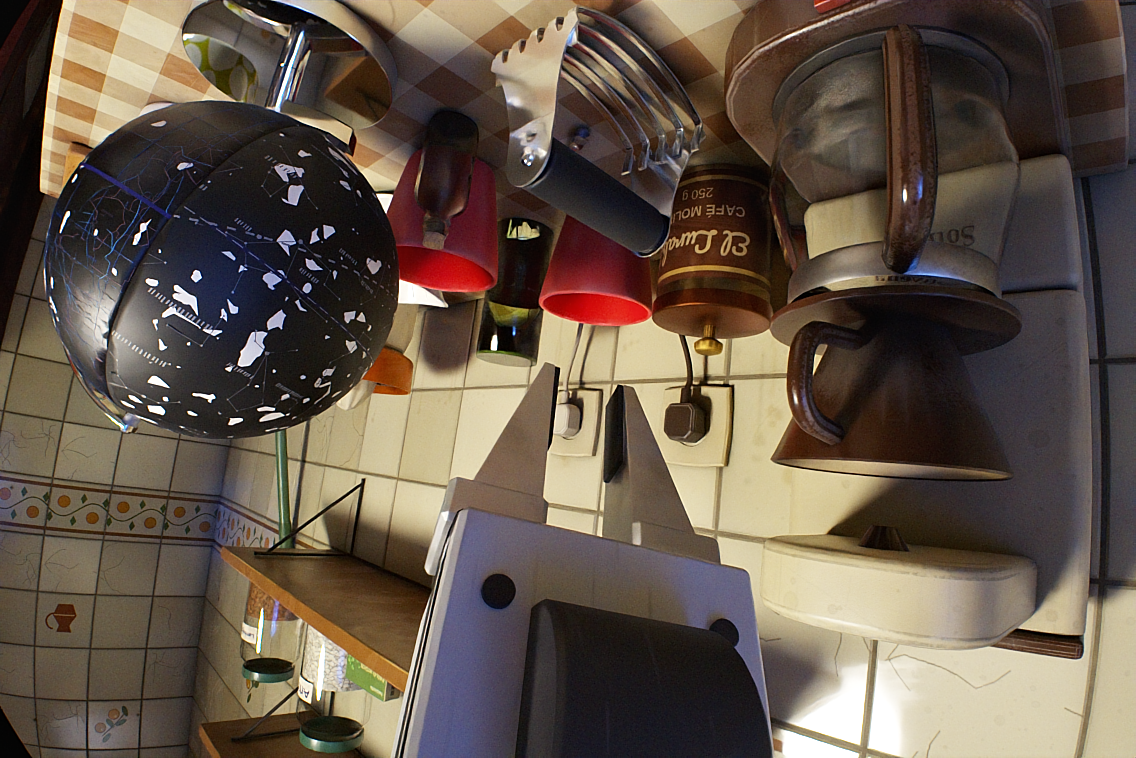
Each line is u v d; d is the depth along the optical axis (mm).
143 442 1489
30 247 1291
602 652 81
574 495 669
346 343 307
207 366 261
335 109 398
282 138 280
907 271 231
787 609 237
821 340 228
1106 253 366
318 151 296
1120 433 342
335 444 1135
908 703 396
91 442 1394
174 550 1531
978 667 371
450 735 83
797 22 258
